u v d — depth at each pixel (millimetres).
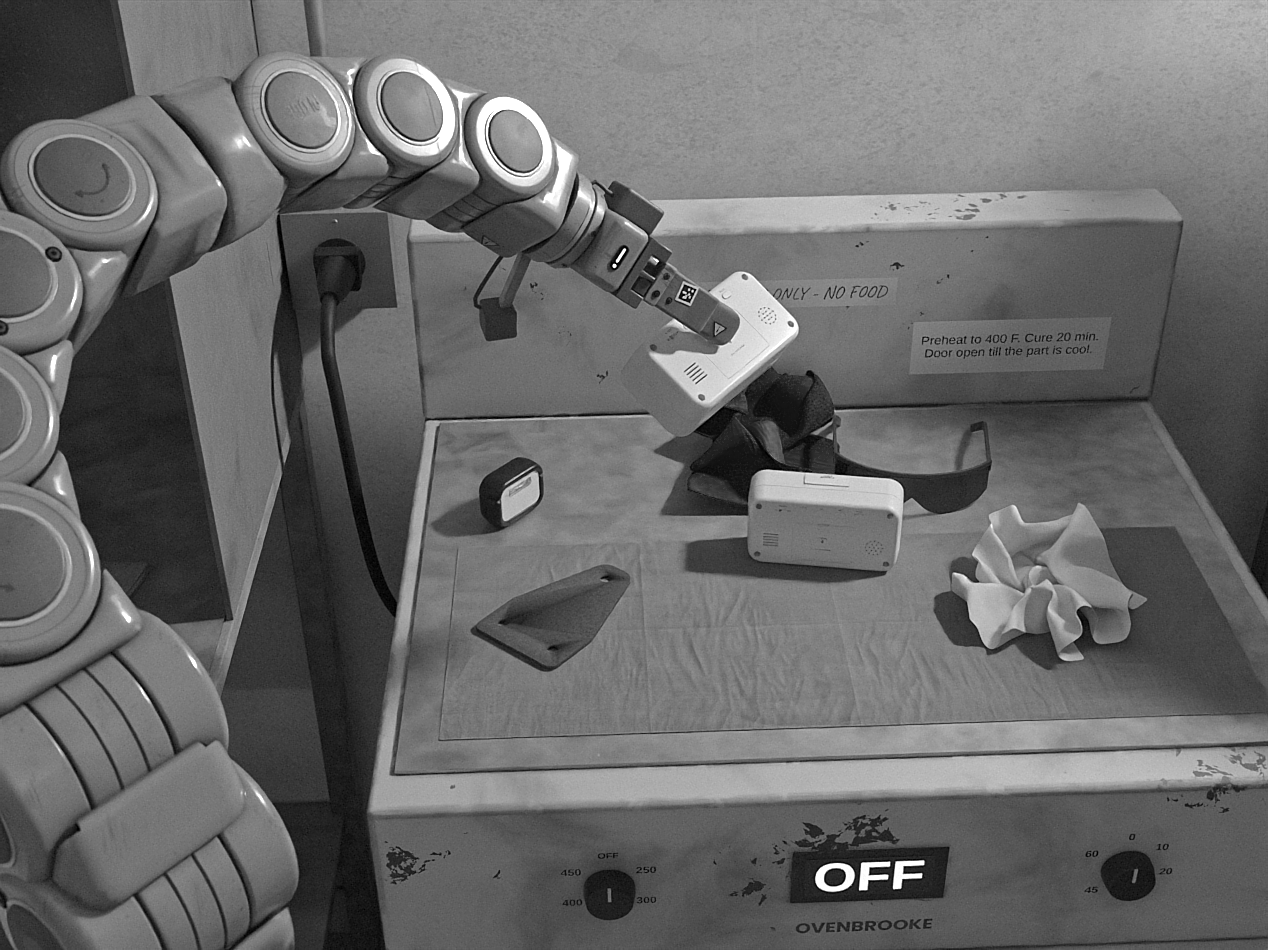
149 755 760
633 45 1609
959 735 1251
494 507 1470
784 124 1660
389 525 1910
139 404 1717
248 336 1501
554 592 1399
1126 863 1233
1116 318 1628
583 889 1237
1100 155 1693
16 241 826
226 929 789
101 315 906
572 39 1603
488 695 1293
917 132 1671
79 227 853
